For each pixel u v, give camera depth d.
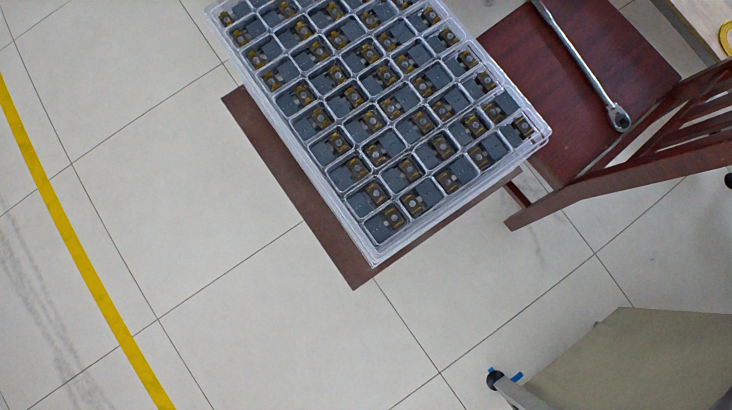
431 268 1.254
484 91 0.522
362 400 1.186
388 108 0.505
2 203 1.285
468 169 0.495
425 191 0.490
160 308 1.230
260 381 1.194
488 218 1.282
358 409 1.182
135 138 1.325
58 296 1.233
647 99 0.874
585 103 0.871
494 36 0.898
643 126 0.889
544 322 1.227
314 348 1.212
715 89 0.700
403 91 0.513
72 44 1.389
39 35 1.397
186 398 1.184
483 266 1.256
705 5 1.185
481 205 1.289
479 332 1.221
